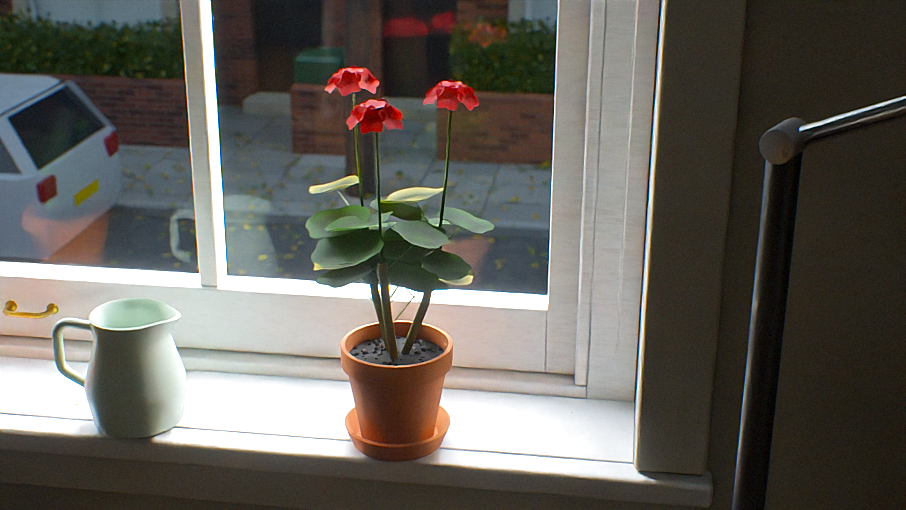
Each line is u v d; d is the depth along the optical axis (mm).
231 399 1363
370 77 1188
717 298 1153
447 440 1283
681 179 1118
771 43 1085
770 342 965
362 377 1209
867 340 1166
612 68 1241
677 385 1188
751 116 1109
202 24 1317
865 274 1144
